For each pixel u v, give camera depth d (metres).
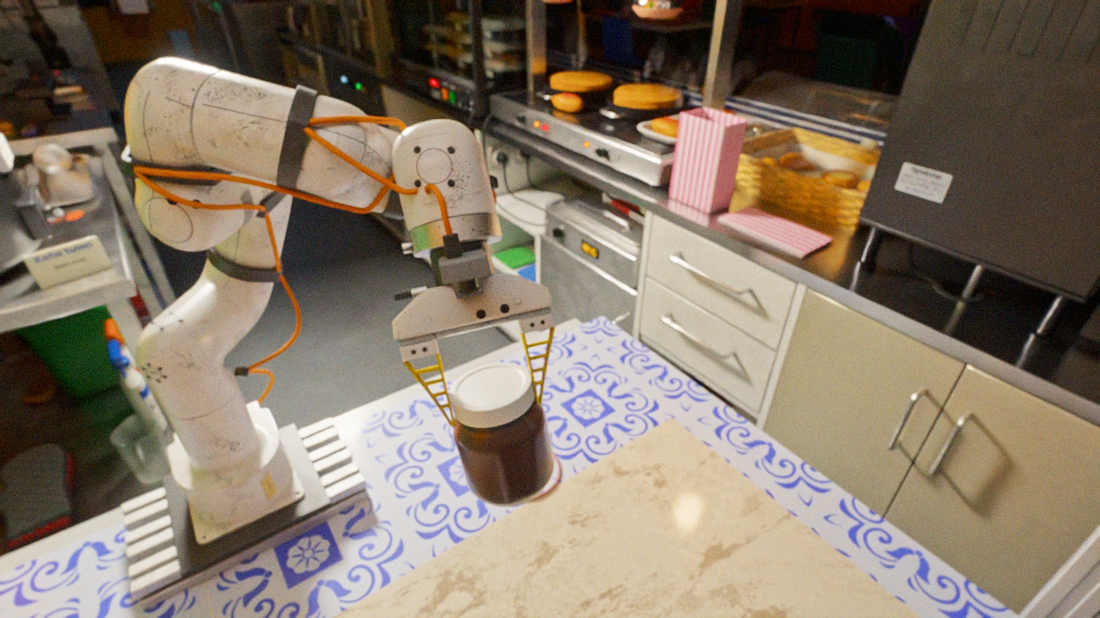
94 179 1.577
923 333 0.936
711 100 1.346
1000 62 0.791
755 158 1.478
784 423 1.247
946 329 0.923
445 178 0.446
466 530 0.774
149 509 0.751
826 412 1.147
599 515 0.795
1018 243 0.844
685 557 0.742
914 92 0.888
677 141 1.292
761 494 0.826
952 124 0.861
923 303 0.987
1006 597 0.974
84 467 1.492
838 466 1.168
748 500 0.818
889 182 0.963
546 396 0.998
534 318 0.485
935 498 1.019
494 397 0.475
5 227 1.097
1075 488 0.835
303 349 2.318
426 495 0.822
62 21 4.446
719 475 0.855
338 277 2.796
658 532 0.773
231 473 0.698
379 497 0.818
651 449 0.896
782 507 0.808
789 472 0.862
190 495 0.690
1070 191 0.776
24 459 1.442
